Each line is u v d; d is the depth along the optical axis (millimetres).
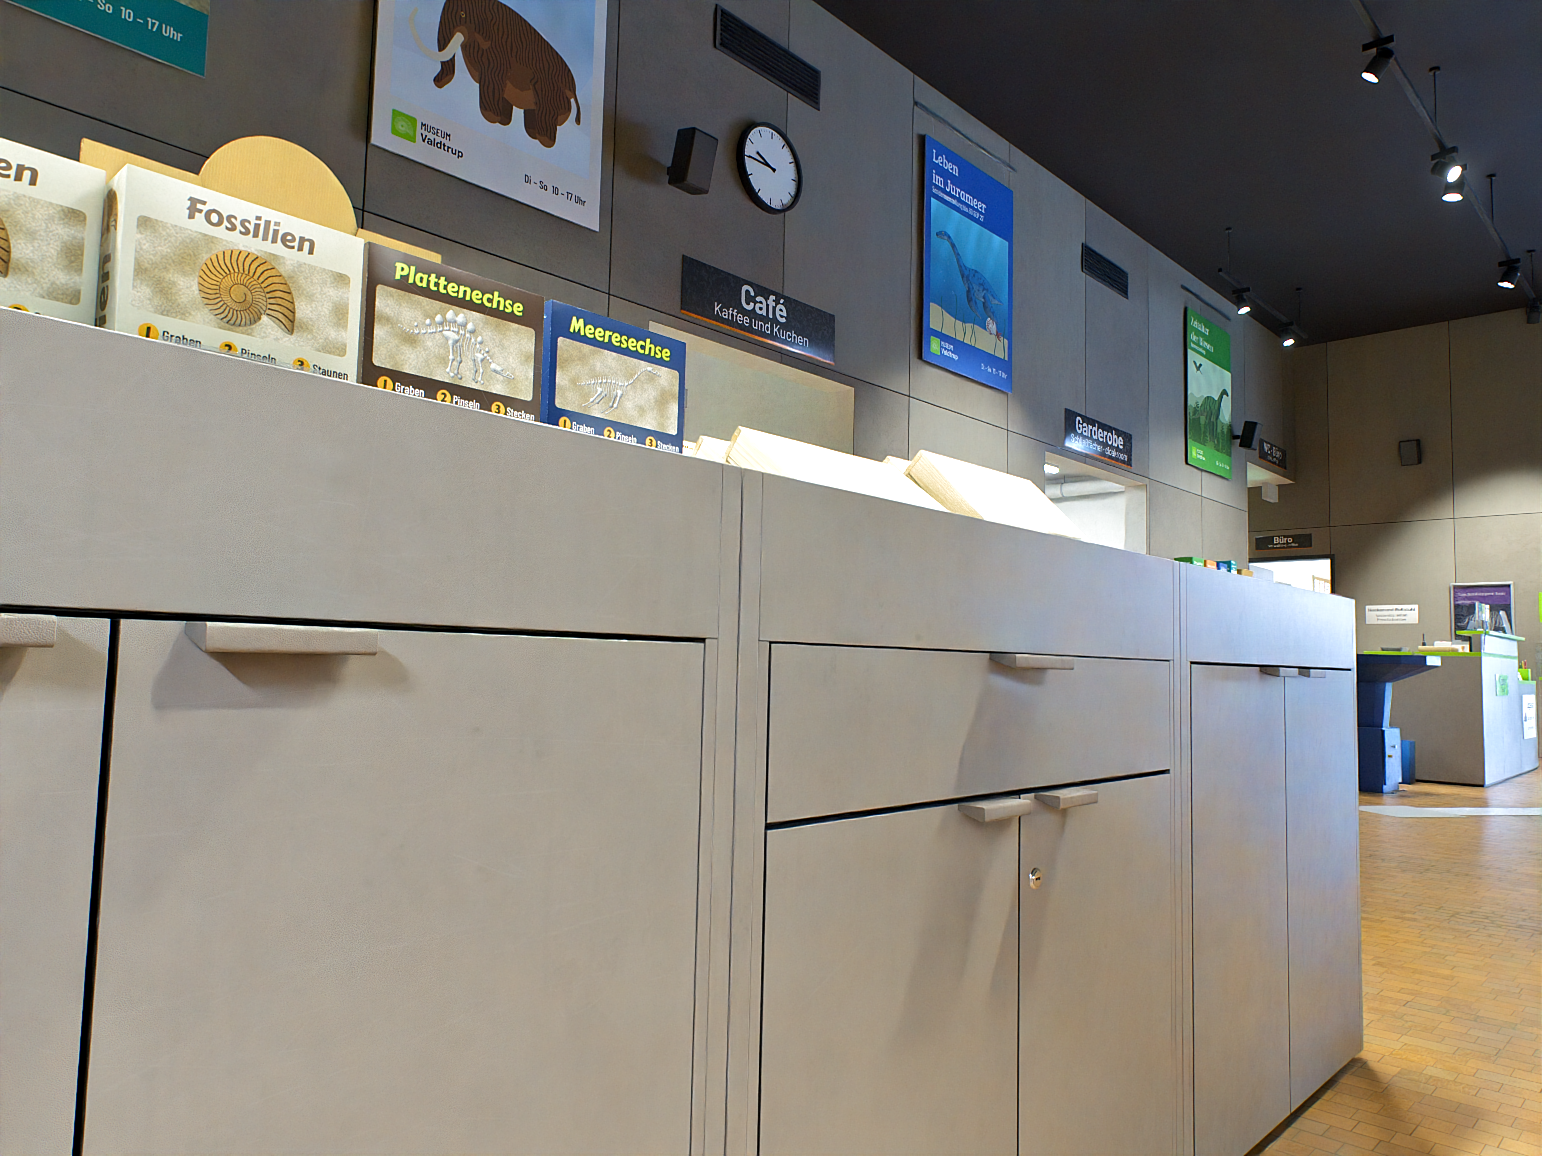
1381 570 11565
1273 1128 1674
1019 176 7798
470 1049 655
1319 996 1865
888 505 991
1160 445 9478
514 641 688
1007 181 7667
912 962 992
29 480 498
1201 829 1506
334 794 598
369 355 656
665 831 777
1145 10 6133
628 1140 742
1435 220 8839
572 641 722
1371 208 8642
